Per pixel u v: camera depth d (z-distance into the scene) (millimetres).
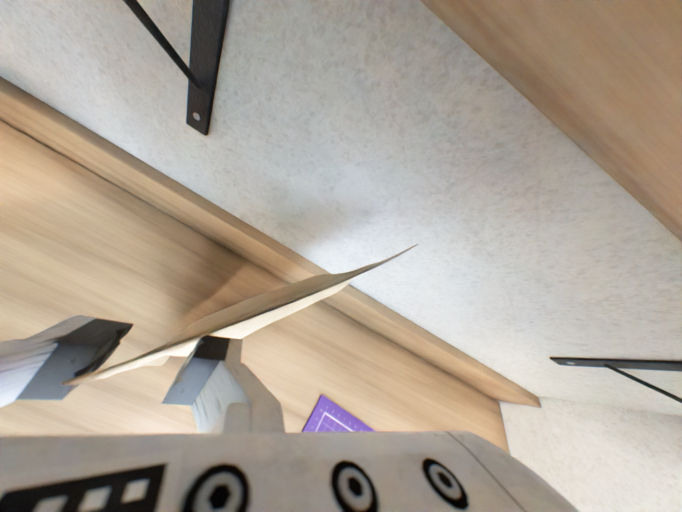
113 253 241
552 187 136
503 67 94
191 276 268
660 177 78
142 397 187
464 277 224
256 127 177
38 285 196
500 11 60
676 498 240
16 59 213
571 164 124
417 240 208
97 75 193
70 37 174
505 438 364
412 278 255
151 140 233
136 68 175
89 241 237
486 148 133
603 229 144
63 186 257
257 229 289
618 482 270
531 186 140
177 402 59
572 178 129
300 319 307
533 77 82
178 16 137
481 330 288
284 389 244
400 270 252
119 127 235
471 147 135
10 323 175
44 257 210
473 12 72
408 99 128
